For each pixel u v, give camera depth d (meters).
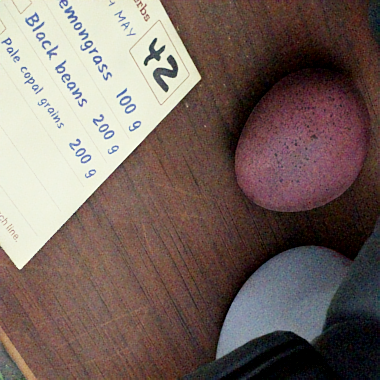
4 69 0.352
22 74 0.356
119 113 0.382
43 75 0.360
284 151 0.371
